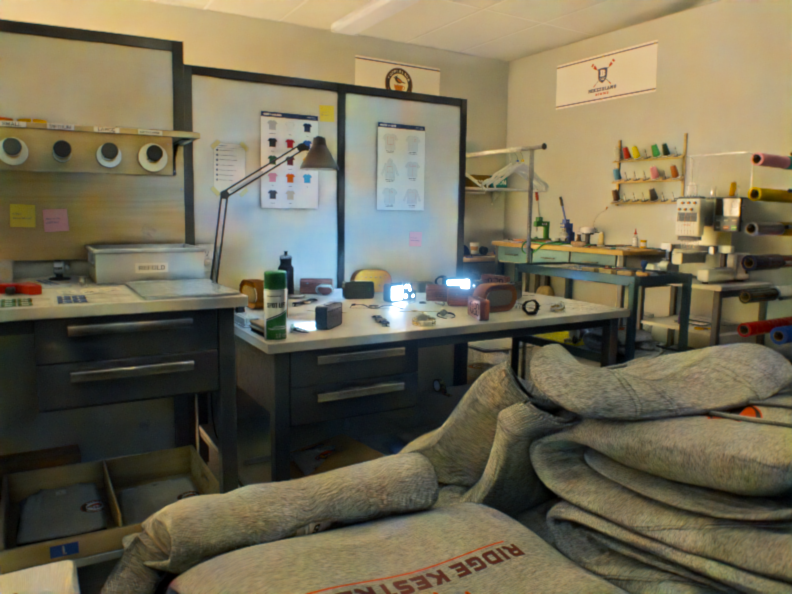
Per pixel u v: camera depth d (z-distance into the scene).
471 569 0.461
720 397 0.606
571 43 5.611
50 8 4.281
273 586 0.406
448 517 0.545
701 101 4.559
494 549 0.490
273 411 1.846
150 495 1.999
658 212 4.938
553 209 5.934
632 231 5.165
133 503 1.939
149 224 2.268
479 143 6.290
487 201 6.425
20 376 2.129
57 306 1.484
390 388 1.988
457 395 3.256
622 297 4.466
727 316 4.480
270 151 2.842
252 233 2.858
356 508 0.546
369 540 0.495
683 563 0.492
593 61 5.410
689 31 4.604
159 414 2.387
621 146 5.211
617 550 0.551
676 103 4.740
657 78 4.870
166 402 2.395
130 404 2.328
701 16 4.511
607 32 5.240
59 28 2.059
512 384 0.651
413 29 5.296
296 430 2.693
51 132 1.846
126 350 1.604
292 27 5.181
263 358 1.925
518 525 0.547
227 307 1.697
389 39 5.615
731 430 0.512
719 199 4.012
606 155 5.354
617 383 0.573
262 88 2.801
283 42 5.158
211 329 1.711
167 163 2.026
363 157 3.097
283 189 2.895
